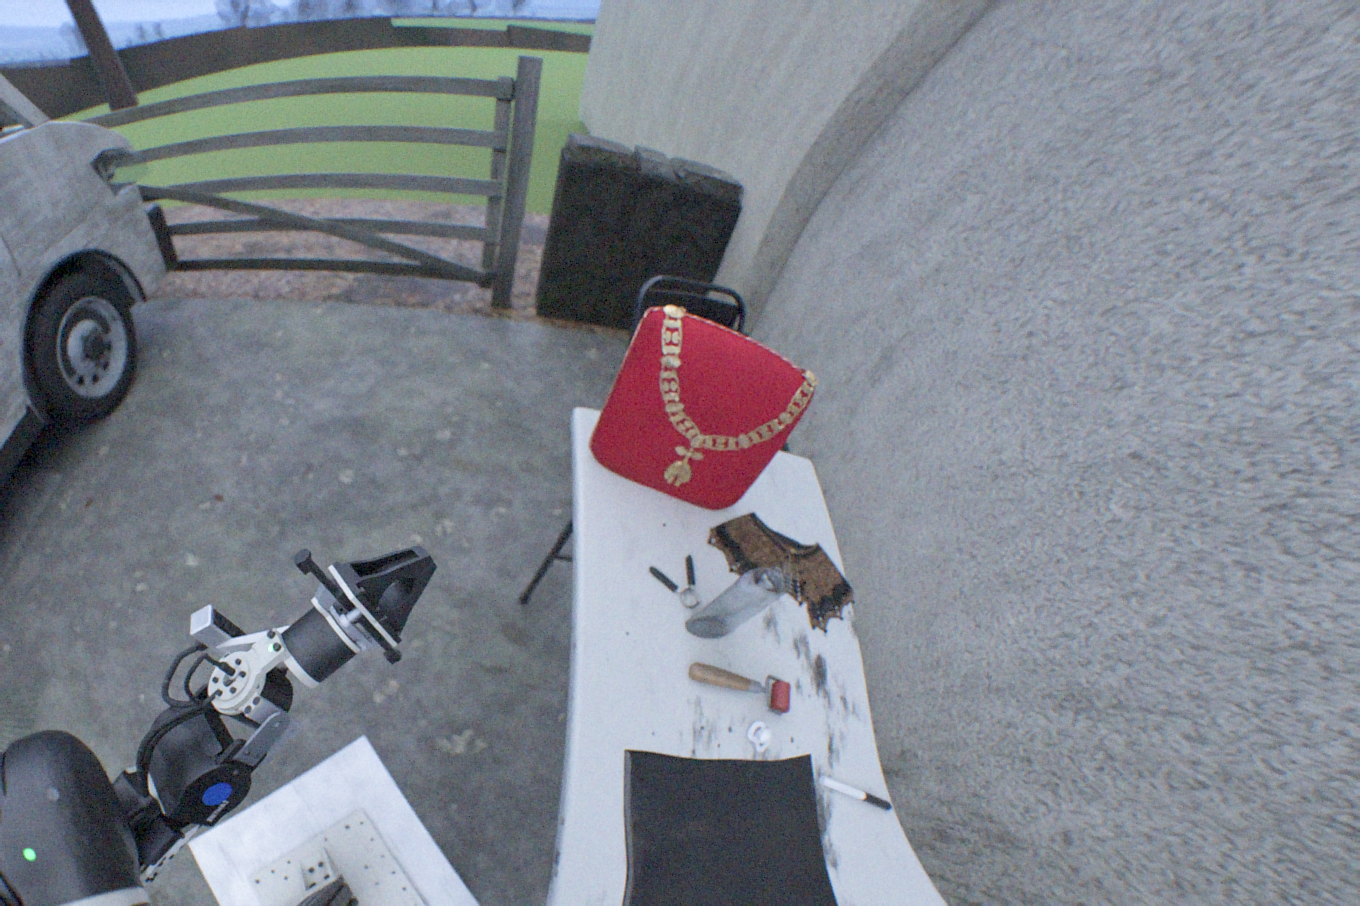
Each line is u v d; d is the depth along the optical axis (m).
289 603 1.545
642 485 0.832
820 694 0.606
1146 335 0.641
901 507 0.896
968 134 0.880
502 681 1.388
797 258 1.347
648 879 0.506
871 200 1.025
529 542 1.632
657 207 1.675
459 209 3.094
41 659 1.455
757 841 0.506
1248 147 0.653
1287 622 0.546
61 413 1.748
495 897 1.082
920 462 0.847
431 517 1.699
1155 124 0.711
